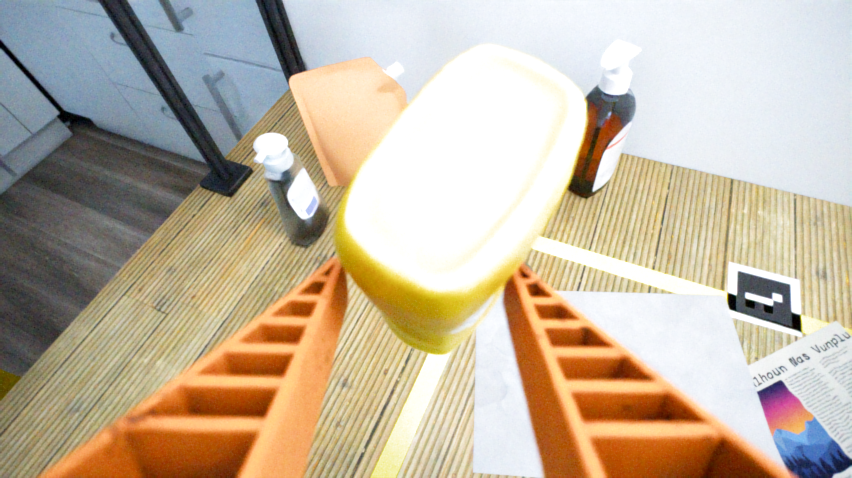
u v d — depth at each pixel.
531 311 0.099
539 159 0.099
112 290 0.612
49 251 1.757
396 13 0.656
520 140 0.101
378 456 0.466
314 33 0.752
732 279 0.548
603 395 0.076
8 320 1.587
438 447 0.466
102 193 1.920
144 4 1.206
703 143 0.614
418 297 0.091
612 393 0.076
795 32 0.470
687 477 0.071
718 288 0.543
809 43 0.472
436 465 0.457
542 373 0.084
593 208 0.627
